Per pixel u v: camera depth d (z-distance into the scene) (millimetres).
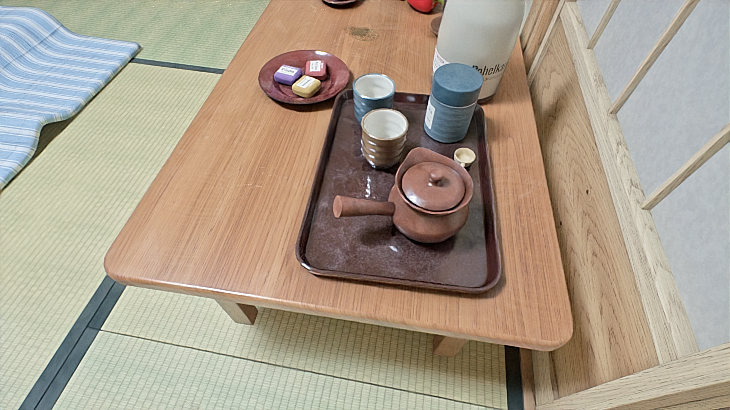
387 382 688
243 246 479
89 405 655
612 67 633
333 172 551
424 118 628
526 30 996
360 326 750
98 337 725
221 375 689
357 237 484
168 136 1066
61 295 775
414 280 432
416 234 447
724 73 400
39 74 1178
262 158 573
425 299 441
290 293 442
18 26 1198
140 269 456
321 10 857
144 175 976
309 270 437
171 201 519
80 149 1027
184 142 590
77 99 1111
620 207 508
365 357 714
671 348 383
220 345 721
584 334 564
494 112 651
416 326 426
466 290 426
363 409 661
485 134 583
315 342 729
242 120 624
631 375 432
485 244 481
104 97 1164
